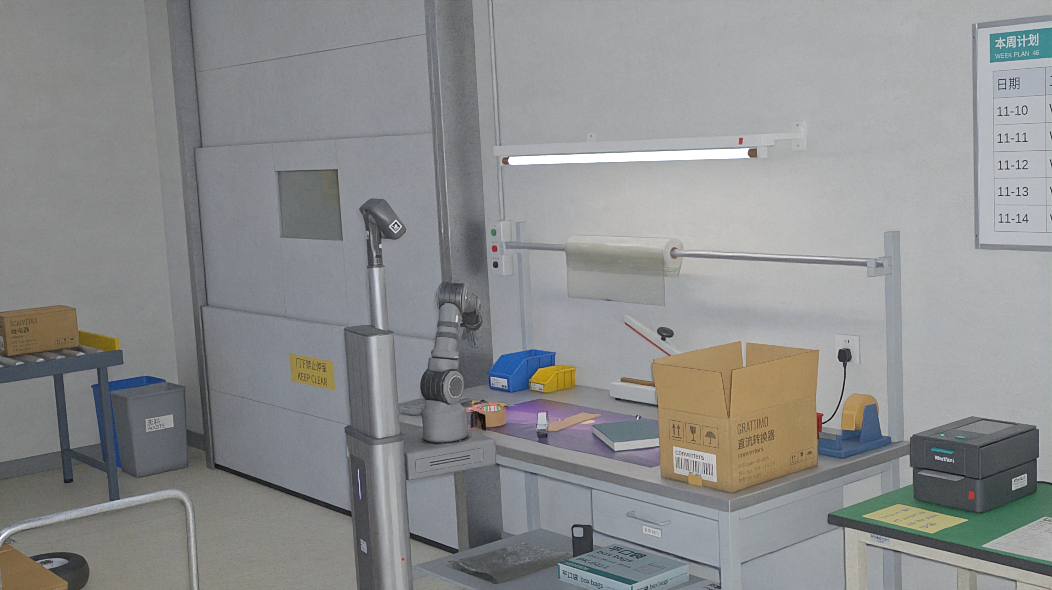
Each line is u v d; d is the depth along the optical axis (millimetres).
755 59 4175
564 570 4592
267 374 6696
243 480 7039
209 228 7118
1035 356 3544
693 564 4674
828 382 4103
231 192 6863
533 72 5032
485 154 5329
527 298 5137
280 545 5848
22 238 7344
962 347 3716
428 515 5681
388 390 3634
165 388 7535
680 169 4489
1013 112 3502
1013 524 3188
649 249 4395
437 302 3844
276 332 6566
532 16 4997
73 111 7480
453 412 3779
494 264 5264
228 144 6922
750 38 4181
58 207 7460
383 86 5713
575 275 4984
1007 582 3695
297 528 6095
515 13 5073
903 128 3780
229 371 7036
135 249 7762
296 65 6272
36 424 7458
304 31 6176
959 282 3699
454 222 5286
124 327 7749
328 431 6276
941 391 3788
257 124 6646
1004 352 3615
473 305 4104
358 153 5852
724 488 3429
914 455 3399
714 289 4433
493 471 5492
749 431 3439
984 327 3654
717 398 3397
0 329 6608
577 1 4791
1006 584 3698
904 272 3837
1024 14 3451
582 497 5111
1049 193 3450
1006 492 3334
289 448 6607
